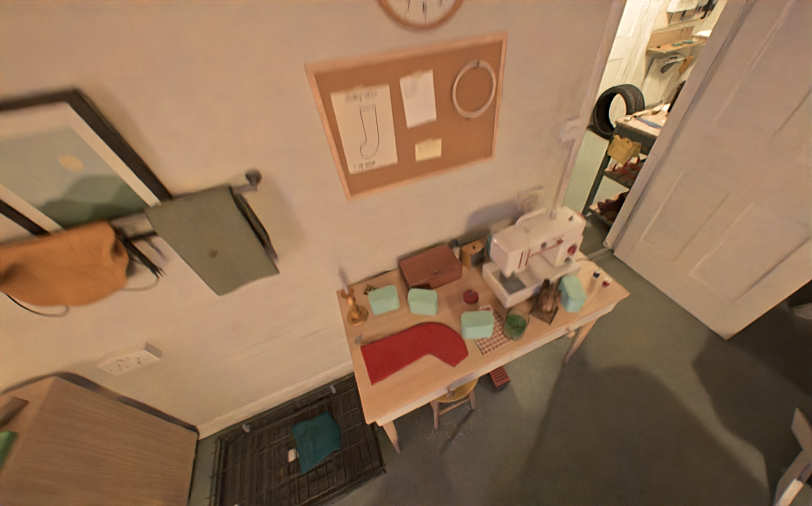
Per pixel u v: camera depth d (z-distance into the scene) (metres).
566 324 1.053
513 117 1.066
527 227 1.030
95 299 0.798
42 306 0.755
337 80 0.759
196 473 1.409
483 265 1.177
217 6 0.596
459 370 0.959
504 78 0.954
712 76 1.407
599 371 1.618
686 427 1.400
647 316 1.839
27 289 0.732
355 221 1.074
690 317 1.813
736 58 1.280
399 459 1.391
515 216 1.447
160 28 0.584
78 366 0.990
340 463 1.383
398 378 0.954
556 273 1.118
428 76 0.844
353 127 0.850
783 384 1.504
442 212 1.225
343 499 1.299
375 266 1.268
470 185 1.193
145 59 0.602
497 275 1.129
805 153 1.191
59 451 0.874
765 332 1.709
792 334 1.689
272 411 1.590
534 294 1.125
